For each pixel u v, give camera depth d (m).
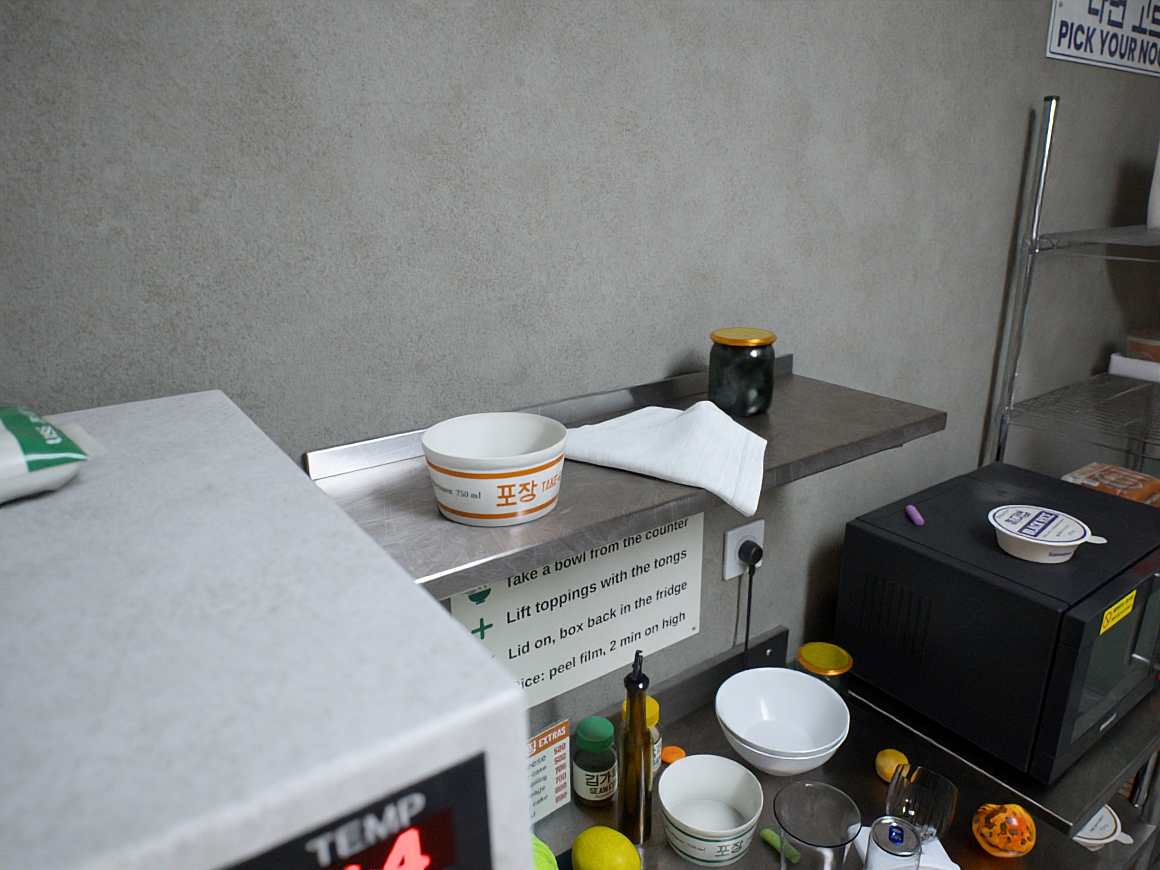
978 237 1.527
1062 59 1.547
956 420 1.652
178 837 0.238
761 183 1.149
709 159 1.081
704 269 1.126
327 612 0.358
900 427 1.008
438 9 0.816
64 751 0.270
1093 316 1.925
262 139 0.750
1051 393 1.789
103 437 0.600
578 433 0.960
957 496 1.455
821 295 1.292
